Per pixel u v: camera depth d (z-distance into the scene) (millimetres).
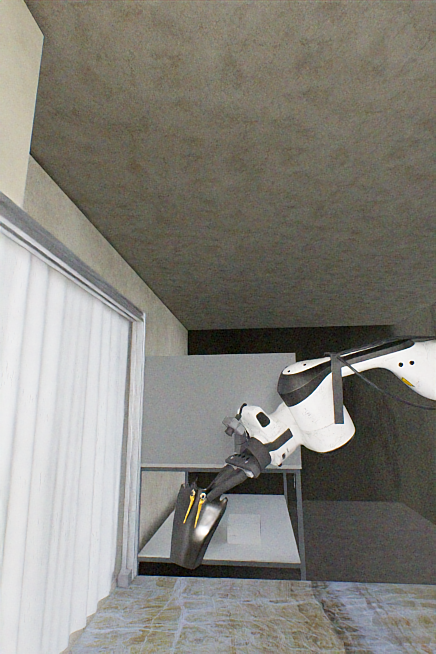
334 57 1210
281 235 2496
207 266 3052
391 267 3109
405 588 1082
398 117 1467
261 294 3855
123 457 1244
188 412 2845
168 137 1567
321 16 1081
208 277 3320
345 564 3022
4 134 932
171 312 4588
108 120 1471
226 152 1664
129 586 1108
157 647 830
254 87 1322
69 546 865
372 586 1096
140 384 1278
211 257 2864
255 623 917
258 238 2539
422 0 1040
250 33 1129
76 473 907
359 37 1144
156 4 1044
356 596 1040
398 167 1781
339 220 2297
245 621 926
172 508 4342
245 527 2884
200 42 1156
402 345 627
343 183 1908
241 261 2950
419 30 1124
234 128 1519
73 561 874
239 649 821
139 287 3276
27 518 696
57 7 1050
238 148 1639
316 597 1037
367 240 2585
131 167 1764
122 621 930
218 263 2988
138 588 1095
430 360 612
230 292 3777
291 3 1045
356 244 2649
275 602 1013
